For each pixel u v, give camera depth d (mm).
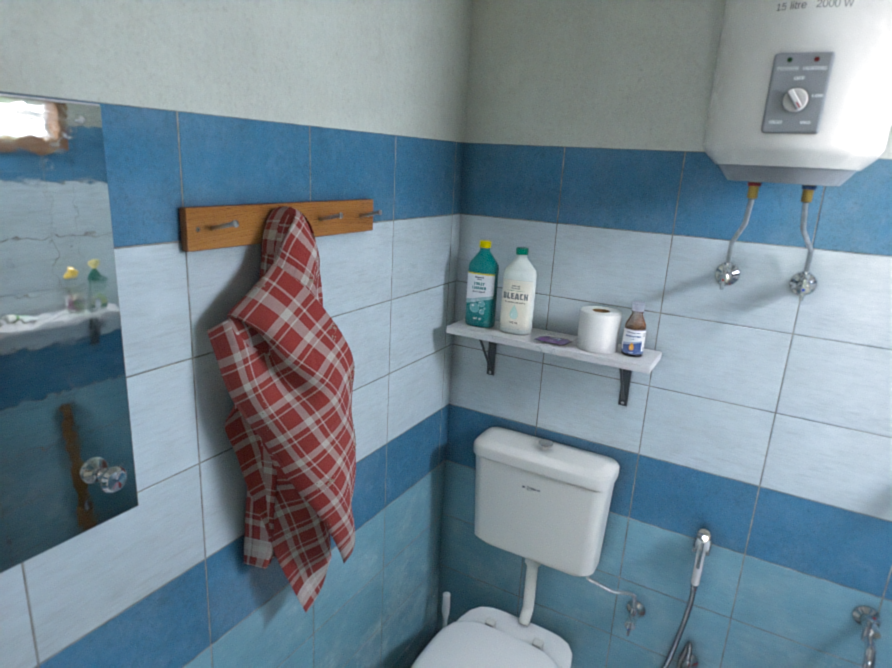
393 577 1833
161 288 966
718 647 1680
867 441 1398
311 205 1205
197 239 987
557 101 1581
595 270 1626
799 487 1491
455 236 1787
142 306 943
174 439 1040
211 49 968
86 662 969
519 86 1622
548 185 1639
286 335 1033
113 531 969
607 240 1593
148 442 996
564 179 1615
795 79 1037
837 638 1522
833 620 1517
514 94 1634
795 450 1477
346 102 1269
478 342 1850
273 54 1079
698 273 1500
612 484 1628
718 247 1466
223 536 1183
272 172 1125
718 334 1508
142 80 879
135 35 858
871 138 1061
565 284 1675
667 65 1438
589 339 1536
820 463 1456
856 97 1031
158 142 917
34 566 868
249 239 1082
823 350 1403
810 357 1419
